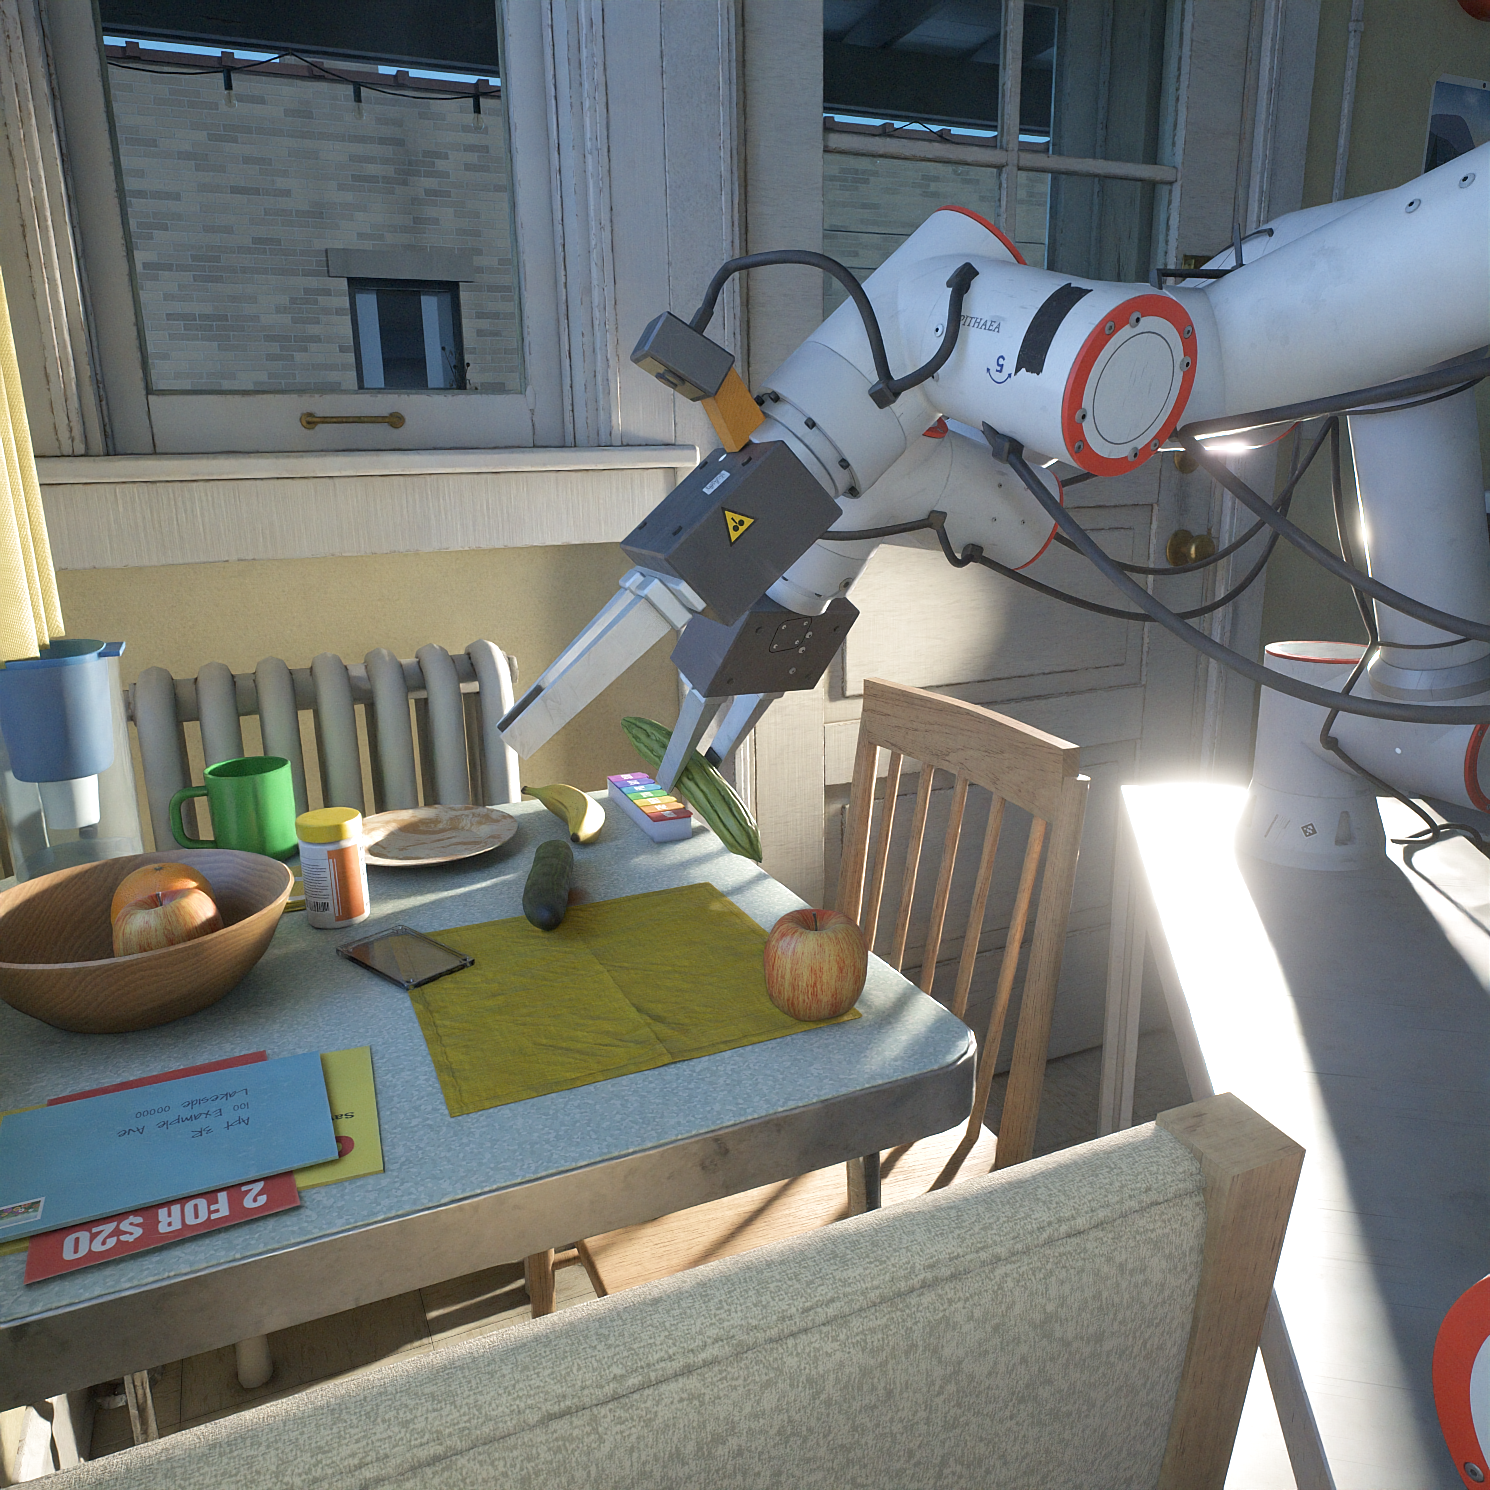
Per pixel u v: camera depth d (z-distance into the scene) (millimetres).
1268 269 523
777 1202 1088
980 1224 357
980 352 532
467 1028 819
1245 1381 424
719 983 879
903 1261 343
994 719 1158
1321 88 1919
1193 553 1966
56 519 1305
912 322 570
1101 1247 369
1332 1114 741
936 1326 343
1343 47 1918
